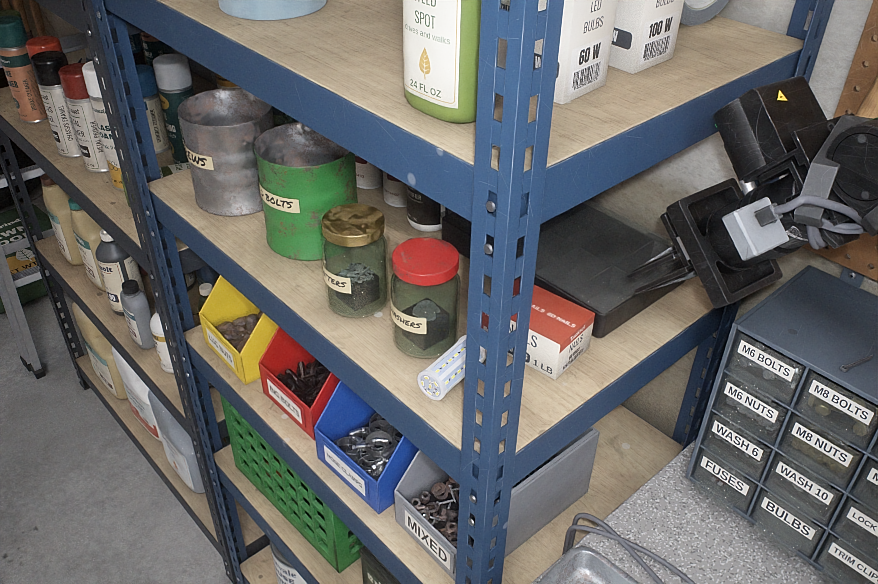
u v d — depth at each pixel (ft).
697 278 3.361
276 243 3.445
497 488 2.567
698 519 3.130
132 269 5.934
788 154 1.925
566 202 2.069
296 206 3.266
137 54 6.310
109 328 6.005
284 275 3.347
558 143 2.040
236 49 2.621
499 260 1.990
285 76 2.451
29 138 5.487
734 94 2.431
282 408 4.057
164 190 3.902
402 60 2.486
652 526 3.102
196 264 4.528
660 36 2.418
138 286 5.600
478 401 2.341
